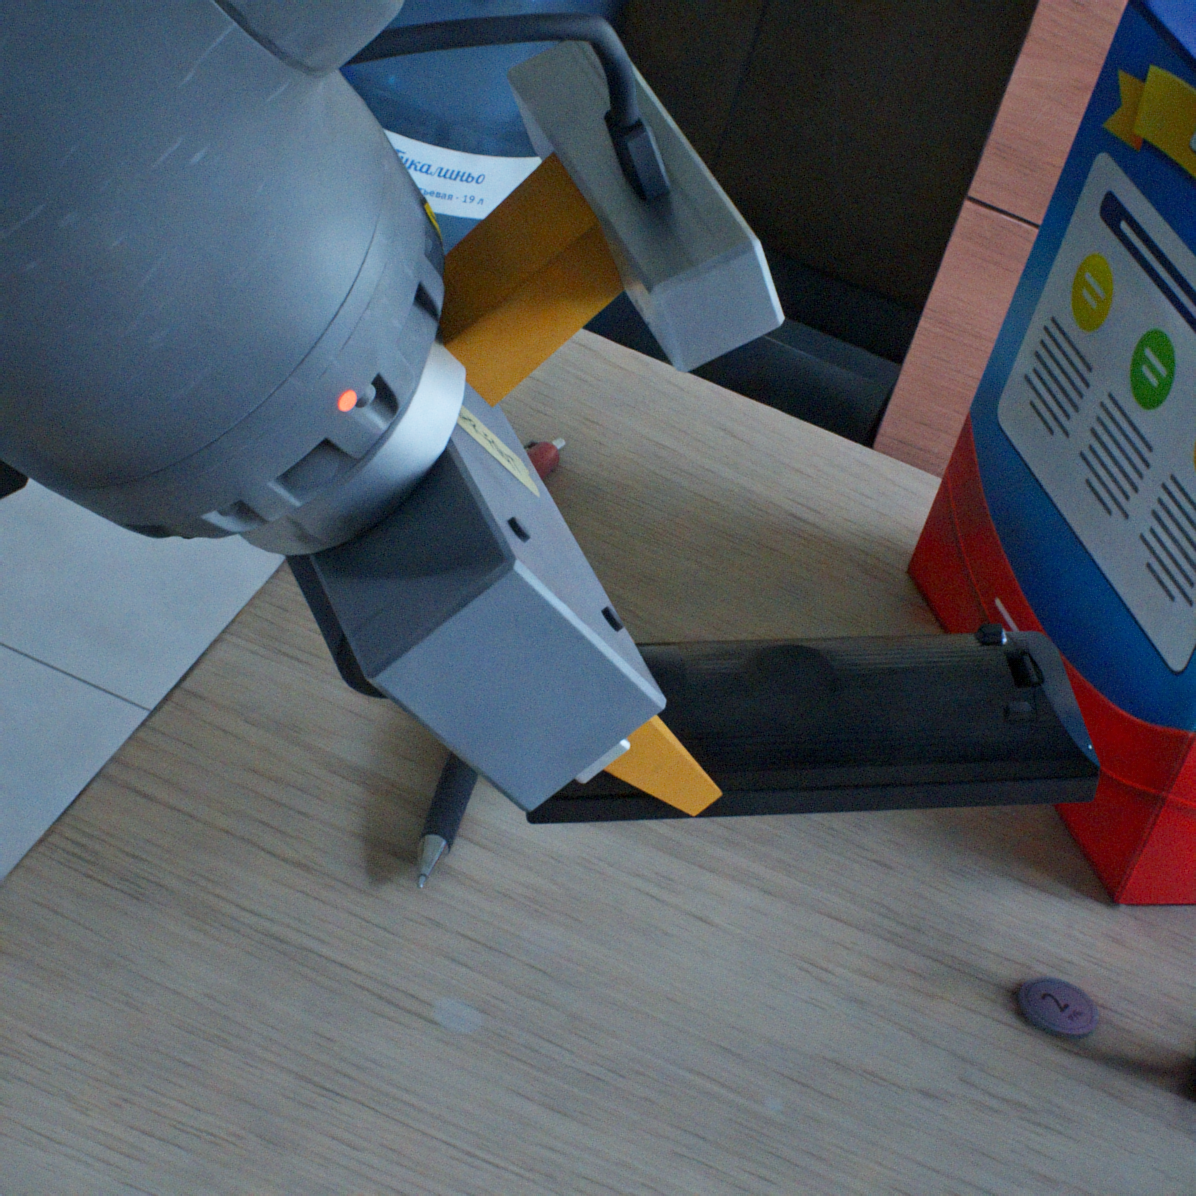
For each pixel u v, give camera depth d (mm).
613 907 834
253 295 584
